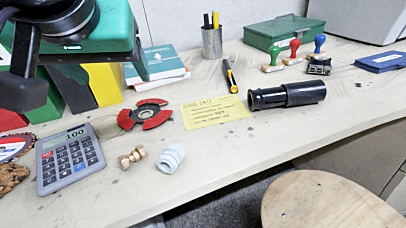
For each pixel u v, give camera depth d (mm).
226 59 687
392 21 650
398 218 540
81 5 173
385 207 558
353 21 738
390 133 718
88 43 207
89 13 183
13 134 480
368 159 812
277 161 377
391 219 538
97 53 225
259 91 452
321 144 402
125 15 209
